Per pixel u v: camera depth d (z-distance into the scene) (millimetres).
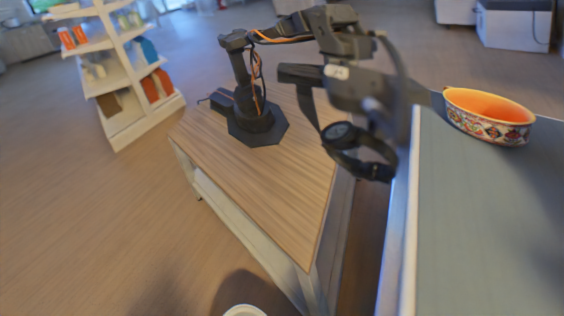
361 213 587
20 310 522
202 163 512
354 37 211
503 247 218
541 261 204
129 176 843
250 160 496
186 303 483
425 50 1364
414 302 196
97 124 1229
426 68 1177
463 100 374
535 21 1090
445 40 1444
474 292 194
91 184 839
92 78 1034
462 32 1511
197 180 669
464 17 1505
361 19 2190
